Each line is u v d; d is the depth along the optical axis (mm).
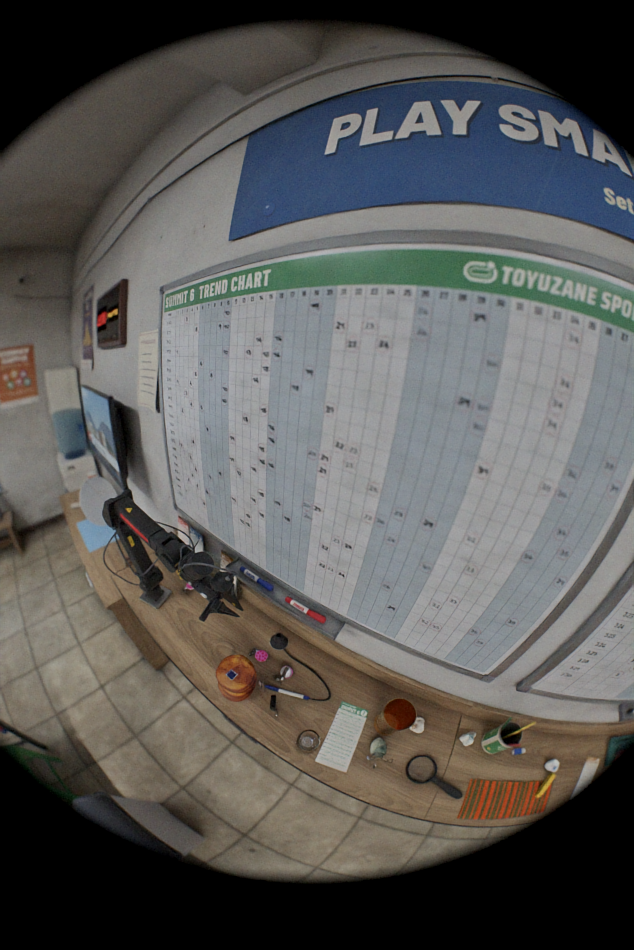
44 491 1910
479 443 323
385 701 511
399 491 411
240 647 647
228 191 438
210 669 559
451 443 345
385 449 406
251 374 522
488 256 242
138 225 696
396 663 543
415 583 436
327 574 558
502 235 218
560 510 270
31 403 1640
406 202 280
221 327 537
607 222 123
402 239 292
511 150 155
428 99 163
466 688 439
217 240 497
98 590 865
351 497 466
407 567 438
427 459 372
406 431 379
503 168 179
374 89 189
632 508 197
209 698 476
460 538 369
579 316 200
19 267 1071
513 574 327
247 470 610
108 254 922
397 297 328
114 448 920
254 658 620
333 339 403
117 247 841
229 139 382
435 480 372
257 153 363
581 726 218
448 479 360
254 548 691
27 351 1466
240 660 515
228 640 663
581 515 252
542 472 279
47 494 1944
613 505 219
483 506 338
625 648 188
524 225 206
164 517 1100
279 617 739
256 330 484
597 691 214
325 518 514
